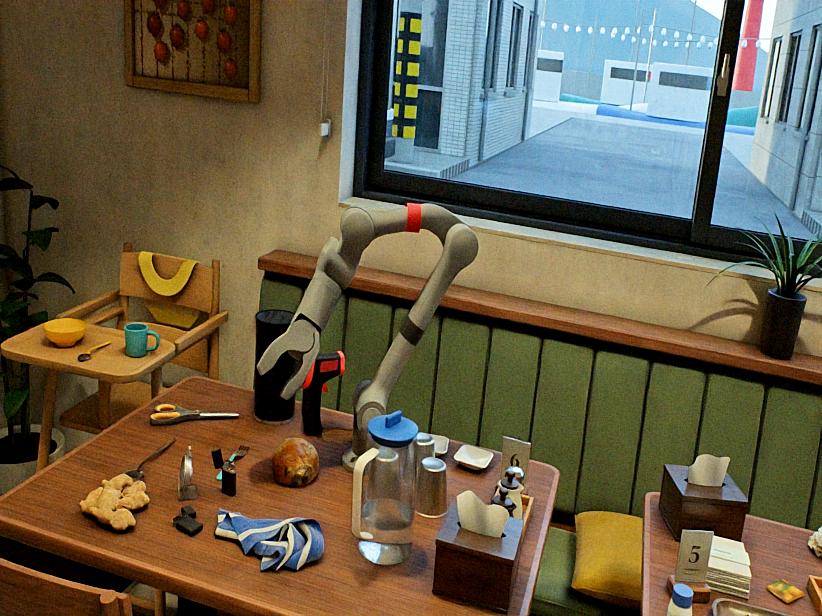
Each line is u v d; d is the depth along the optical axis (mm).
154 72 2442
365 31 2345
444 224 1606
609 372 2091
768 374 1964
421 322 1624
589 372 2109
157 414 1771
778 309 1945
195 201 2500
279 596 1266
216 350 2454
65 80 2555
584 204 2302
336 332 2305
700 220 2183
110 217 2610
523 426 2170
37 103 2606
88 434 2826
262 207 2433
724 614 1333
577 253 2169
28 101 2615
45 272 2738
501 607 1285
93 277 2680
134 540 1360
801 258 2004
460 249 1584
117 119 2526
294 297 2334
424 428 2255
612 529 1953
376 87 2420
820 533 1558
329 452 1726
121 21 2450
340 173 2338
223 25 2341
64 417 2253
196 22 2365
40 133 2627
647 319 2148
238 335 2552
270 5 2293
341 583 1313
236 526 1392
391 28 2378
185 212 2519
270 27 2306
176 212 2529
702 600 1368
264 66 2337
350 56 2295
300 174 2372
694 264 2085
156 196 2540
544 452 2157
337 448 1747
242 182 2436
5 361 2584
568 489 2152
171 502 1480
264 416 1816
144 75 2455
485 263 2254
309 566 1346
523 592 1344
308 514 1493
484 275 2262
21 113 2633
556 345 2125
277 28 2300
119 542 1351
